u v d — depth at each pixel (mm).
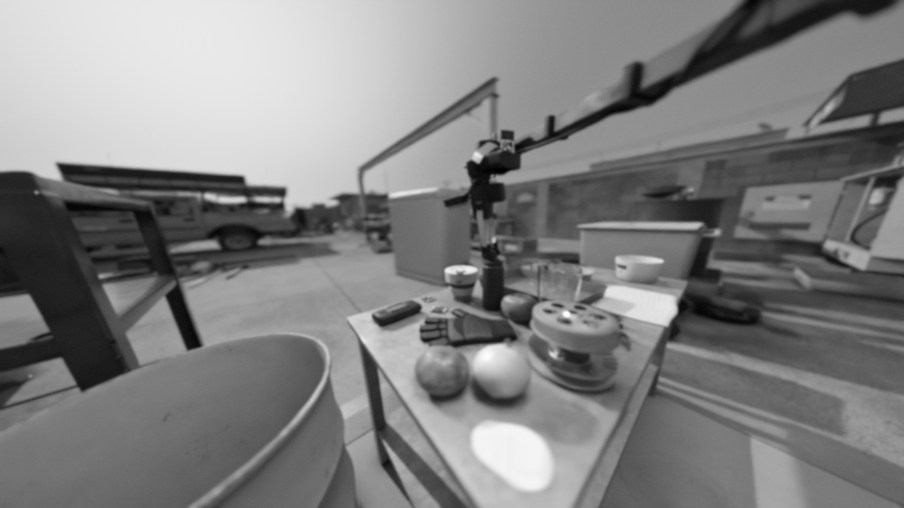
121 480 363
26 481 281
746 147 3278
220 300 1970
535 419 253
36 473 289
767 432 679
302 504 292
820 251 2984
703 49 188
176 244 7495
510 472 201
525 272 800
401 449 537
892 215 1831
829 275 1887
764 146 3169
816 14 150
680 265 1096
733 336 1193
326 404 356
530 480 194
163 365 405
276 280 2582
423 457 518
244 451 514
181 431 430
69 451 316
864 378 879
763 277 2182
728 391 836
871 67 1692
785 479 561
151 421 395
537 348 347
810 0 145
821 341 1127
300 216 6709
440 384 271
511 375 263
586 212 5152
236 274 2936
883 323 1280
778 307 1522
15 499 272
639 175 4295
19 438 279
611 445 533
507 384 259
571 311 330
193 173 4709
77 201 441
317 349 449
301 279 2595
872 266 1945
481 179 437
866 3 136
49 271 369
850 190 2616
